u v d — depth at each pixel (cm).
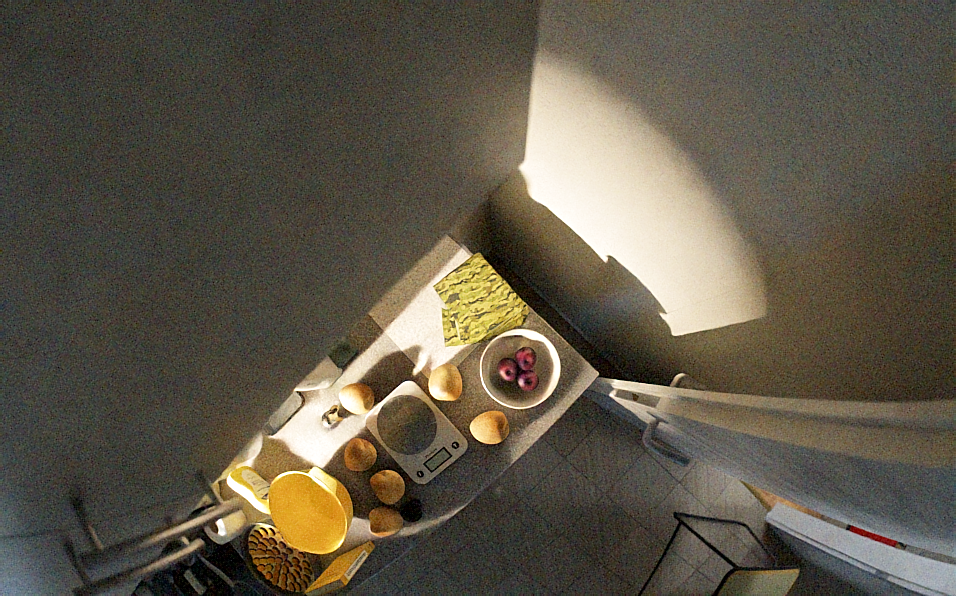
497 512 151.6
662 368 113.2
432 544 149.1
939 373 15.7
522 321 80.3
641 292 85.0
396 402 76.4
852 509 25.8
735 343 63.1
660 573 135.1
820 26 13.5
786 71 20.2
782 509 127.2
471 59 13.6
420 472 72.7
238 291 13.0
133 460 11.9
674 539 139.6
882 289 23.1
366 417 76.3
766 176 31.8
